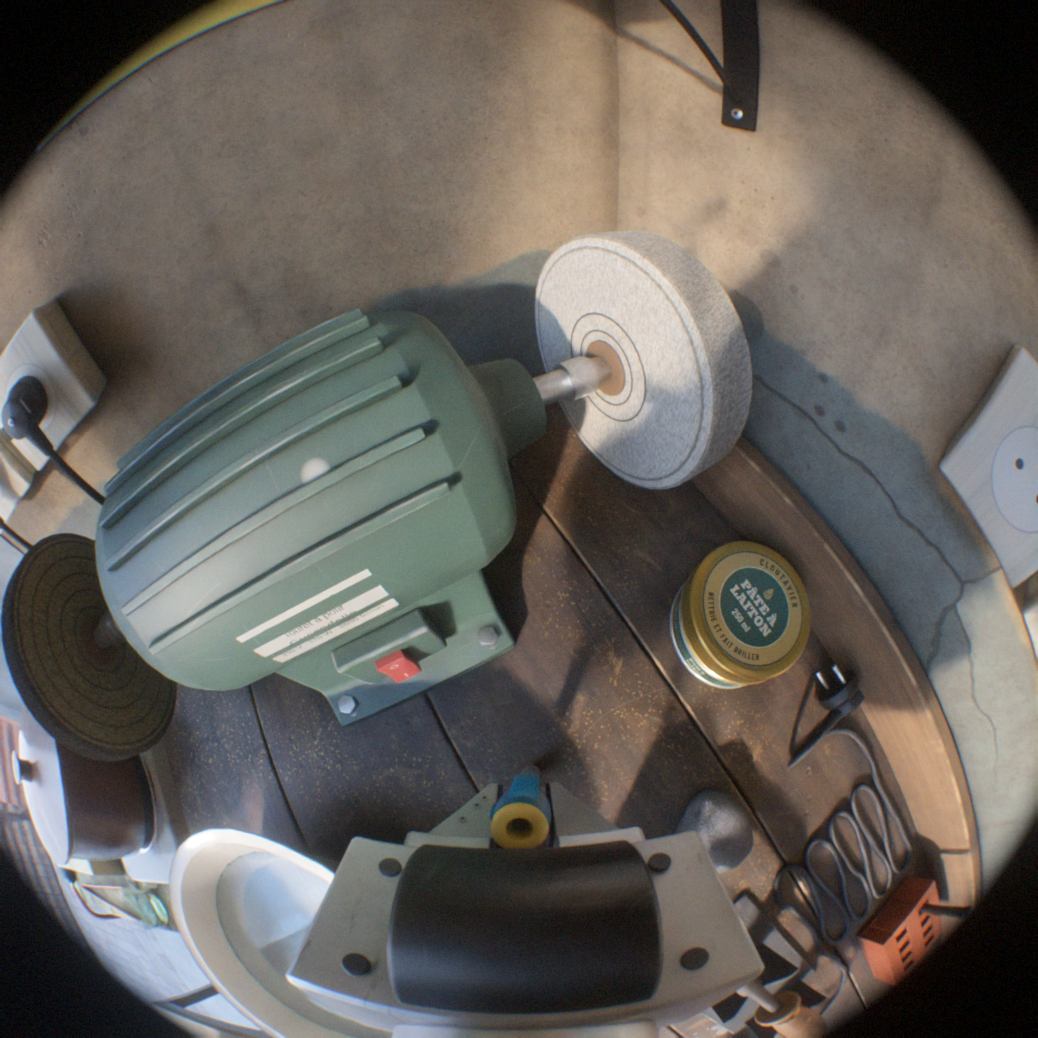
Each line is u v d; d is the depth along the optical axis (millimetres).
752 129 87
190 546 91
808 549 208
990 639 73
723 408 138
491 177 173
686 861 58
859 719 177
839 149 56
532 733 217
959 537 98
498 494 130
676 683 224
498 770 205
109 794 115
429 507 116
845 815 133
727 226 159
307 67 58
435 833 92
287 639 119
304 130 96
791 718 194
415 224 182
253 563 99
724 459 257
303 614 115
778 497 220
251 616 105
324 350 110
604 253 139
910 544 137
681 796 181
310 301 189
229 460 95
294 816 185
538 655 245
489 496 127
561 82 117
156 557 87
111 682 117
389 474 108
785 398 199
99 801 99
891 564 156
